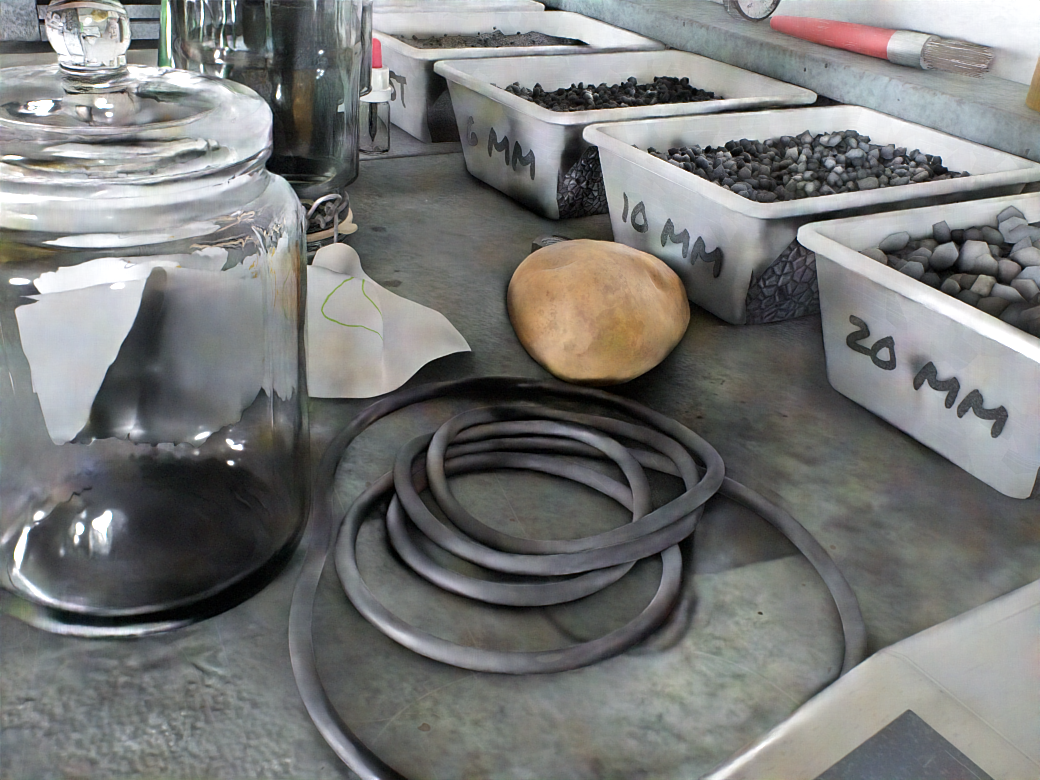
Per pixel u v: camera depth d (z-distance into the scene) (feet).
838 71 2.426
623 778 0.947
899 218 1.658
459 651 1.041
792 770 0.635
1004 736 0.629
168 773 0.913
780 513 1.298
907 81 2.292
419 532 1.246
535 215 2.280
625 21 3.041
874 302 1.495
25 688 0.985
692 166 1.960
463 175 2.492
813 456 1.473
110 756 0.924
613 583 1.191
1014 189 1.996
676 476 1.400
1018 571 1.272
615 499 1.327
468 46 2.820
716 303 1.848
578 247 1.483
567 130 2.109
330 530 1.209
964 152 2.125
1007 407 1.350
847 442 1.516
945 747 0.626
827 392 1.650
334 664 1.044
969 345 1.369
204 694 0.996
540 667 1.039
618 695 1.038
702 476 1.367
